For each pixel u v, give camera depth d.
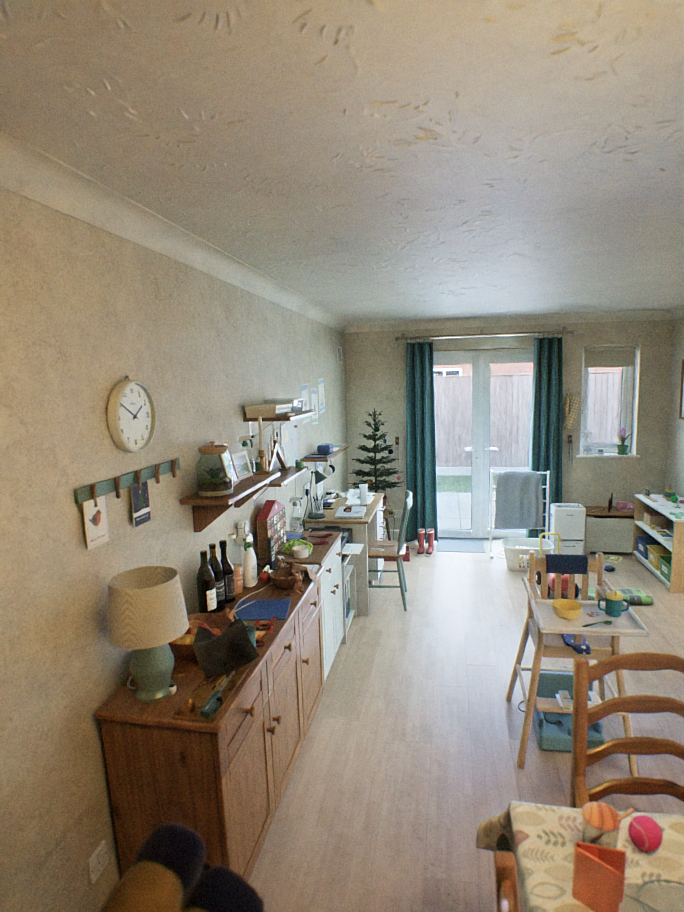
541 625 2.197
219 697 1.674
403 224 2.108
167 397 2.134
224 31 0.894
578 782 1.469
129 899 0.630
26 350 1.402
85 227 1.632
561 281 3.484
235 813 1.727
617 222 2.128
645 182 1.674
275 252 2.498
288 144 1.355
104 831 1.699
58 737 1.505
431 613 4.123
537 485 5.235
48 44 0.900
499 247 2.524
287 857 2.001
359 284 3.421
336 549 3.430
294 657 2.404
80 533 1.617
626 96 1.139
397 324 5.673
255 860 1.888
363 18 0.874
